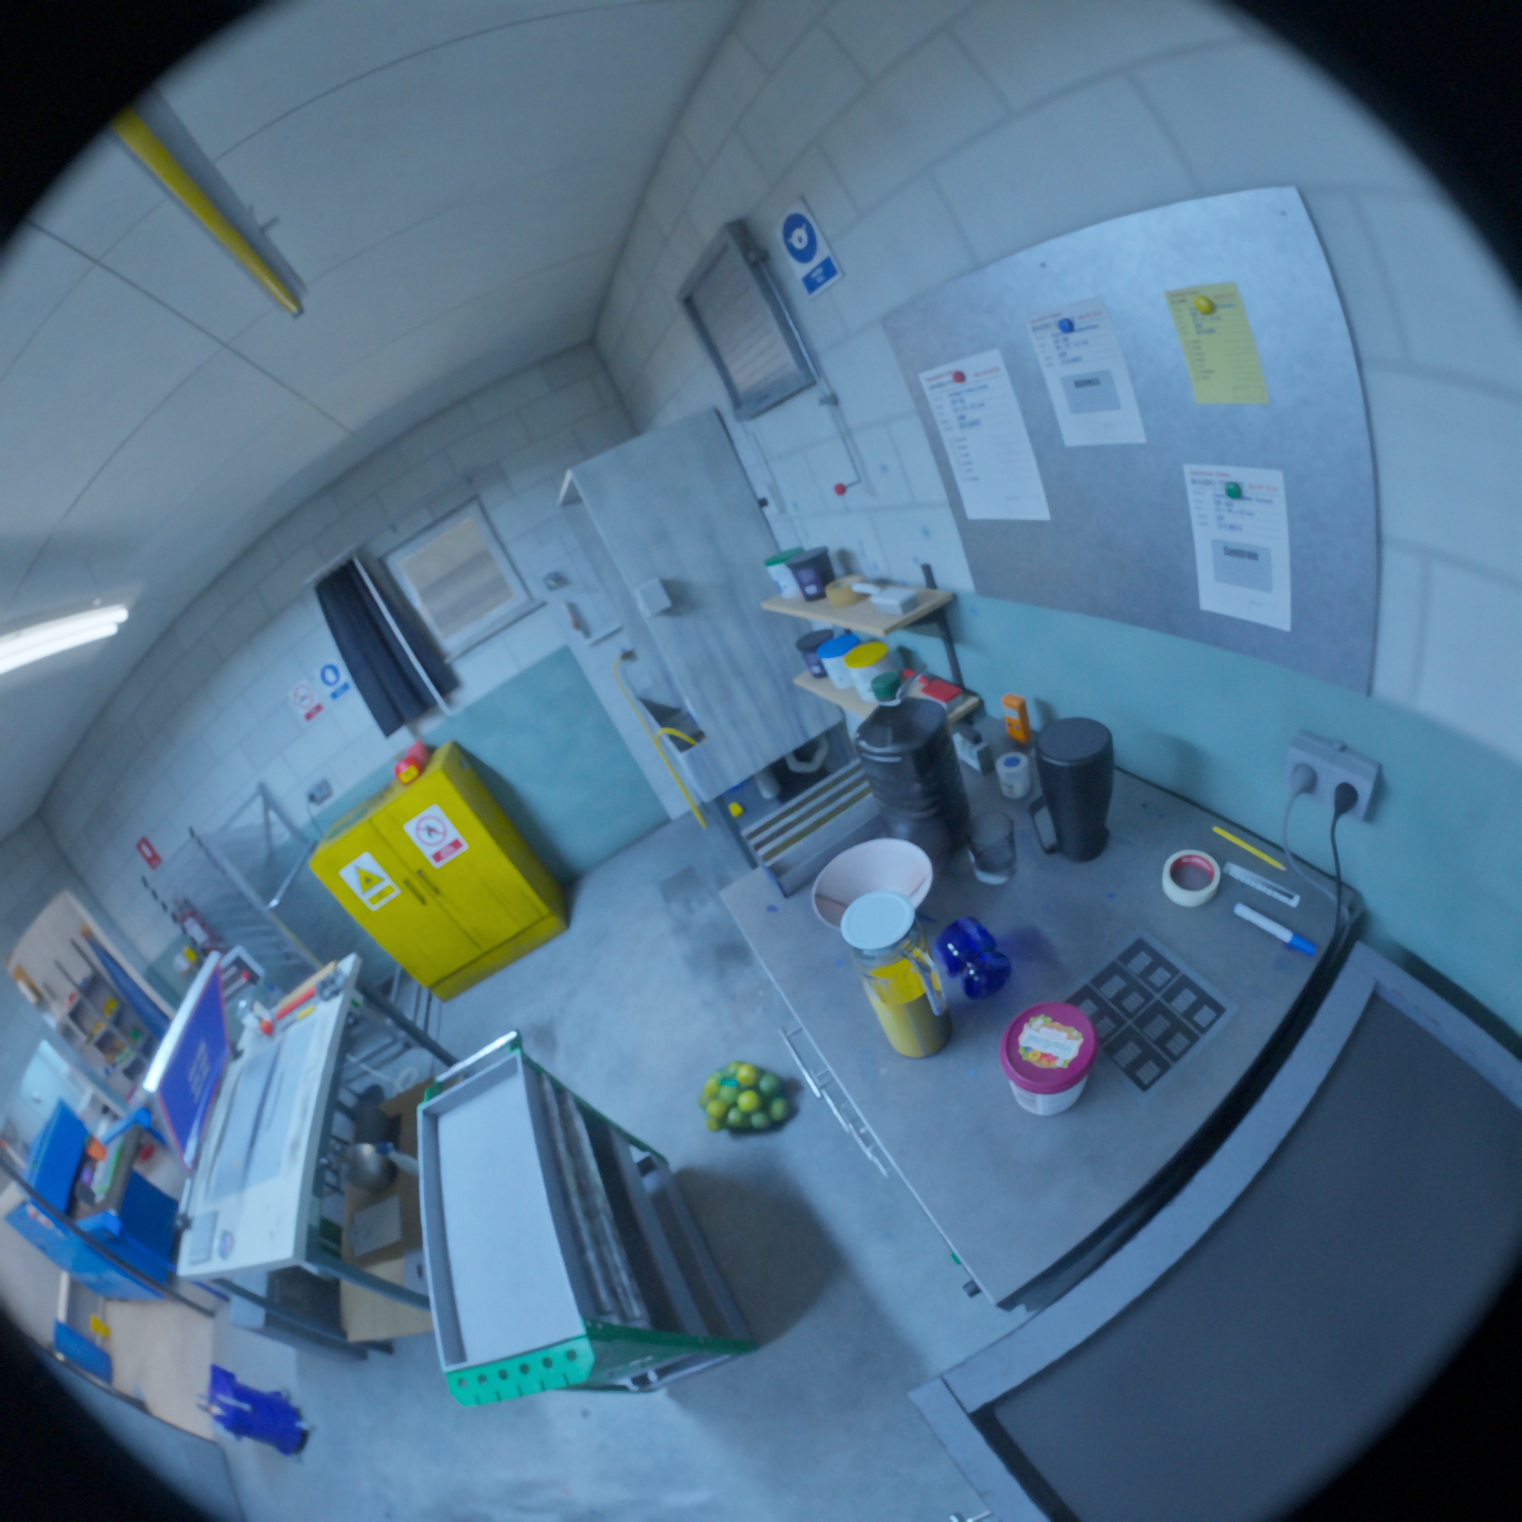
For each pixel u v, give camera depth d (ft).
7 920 3.380
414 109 1.061
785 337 3.329
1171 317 1.216
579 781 9.893
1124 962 2.083
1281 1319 0.556
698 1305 3.414
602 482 5.159
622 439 7.995
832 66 1.198
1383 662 1.164
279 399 3.377
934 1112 1.978
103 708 5.572
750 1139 4.983
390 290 2.975
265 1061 4.294
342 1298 3.412
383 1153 4.488
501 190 2.400
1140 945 2.101
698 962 7.445
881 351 2.843
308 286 2.167
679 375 5.500
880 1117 2.062
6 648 1.347
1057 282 1.531
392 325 3.581
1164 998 1.843
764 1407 2.559
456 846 7.935
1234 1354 0.572
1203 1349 0.669
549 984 8.257
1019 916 2.583
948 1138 1.856
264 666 6.997
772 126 1.851
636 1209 3.495
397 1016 5.728
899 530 3.971
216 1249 2.033
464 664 8.423
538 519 8.028
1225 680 2.062
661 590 5.624
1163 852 2.411
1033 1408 0.814
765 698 6.720
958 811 3.033
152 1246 3.636
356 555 6.779
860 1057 2.350
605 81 1.507
